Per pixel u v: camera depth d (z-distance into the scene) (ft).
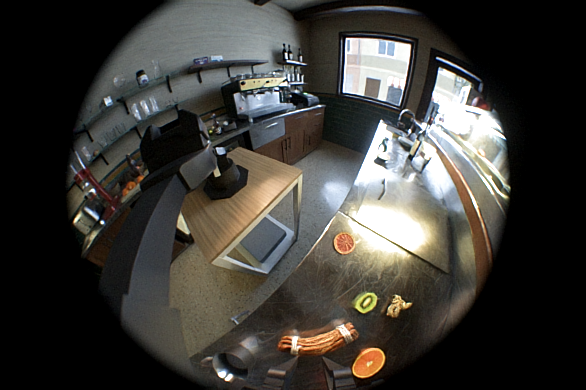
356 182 1.352
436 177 1.306
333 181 5.524
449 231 0.633
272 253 2.979
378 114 5.087
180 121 0.334
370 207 1.060
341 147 7.937
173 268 2.690
